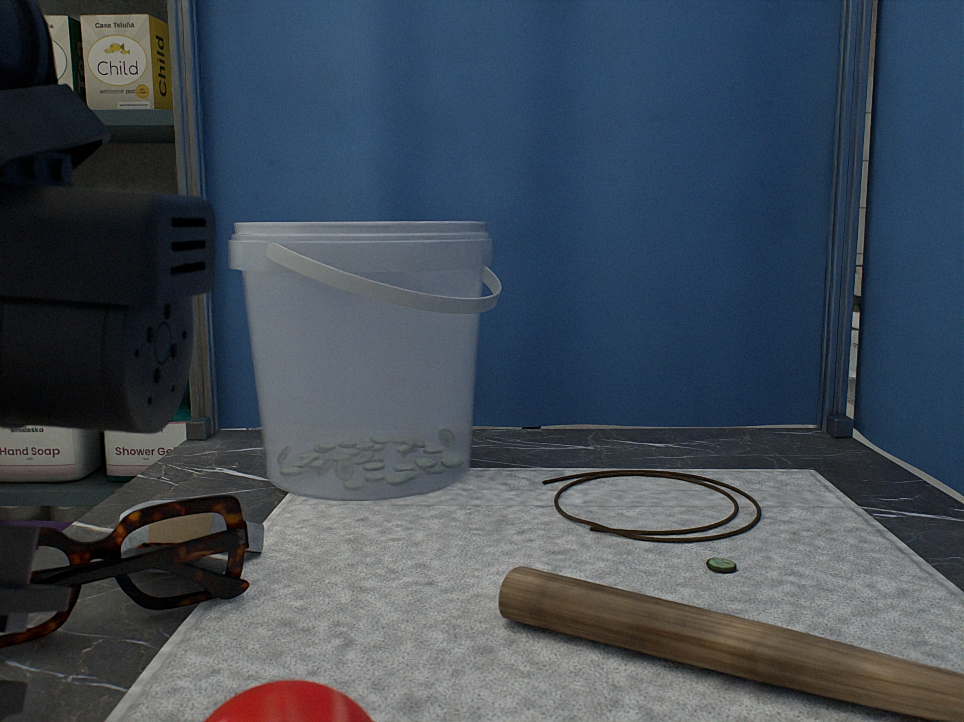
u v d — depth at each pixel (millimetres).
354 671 372
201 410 798
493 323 810
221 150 780
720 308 806
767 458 714
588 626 386
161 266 238
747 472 661
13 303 236
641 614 378
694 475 644
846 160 759
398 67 769
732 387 818
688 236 795
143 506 466
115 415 245
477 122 781
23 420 252
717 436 787
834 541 520
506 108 777
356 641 399
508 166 786
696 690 357
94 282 233
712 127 780
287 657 385
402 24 764
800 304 813
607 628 382
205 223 273
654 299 805
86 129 274
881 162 743
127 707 345
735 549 509
